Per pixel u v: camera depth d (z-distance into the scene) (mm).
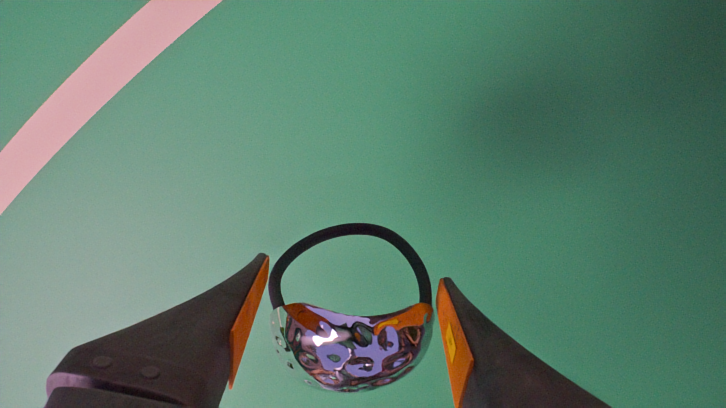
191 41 304
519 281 340
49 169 307
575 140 330
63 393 99
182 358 126
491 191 330
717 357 363
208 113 311
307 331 187
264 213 321
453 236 332
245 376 335
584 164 332
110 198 313
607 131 331
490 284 338
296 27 308
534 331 346
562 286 343
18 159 304
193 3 300
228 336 146
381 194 325
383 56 314
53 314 320
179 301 325
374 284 333
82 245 315
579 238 339
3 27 290
